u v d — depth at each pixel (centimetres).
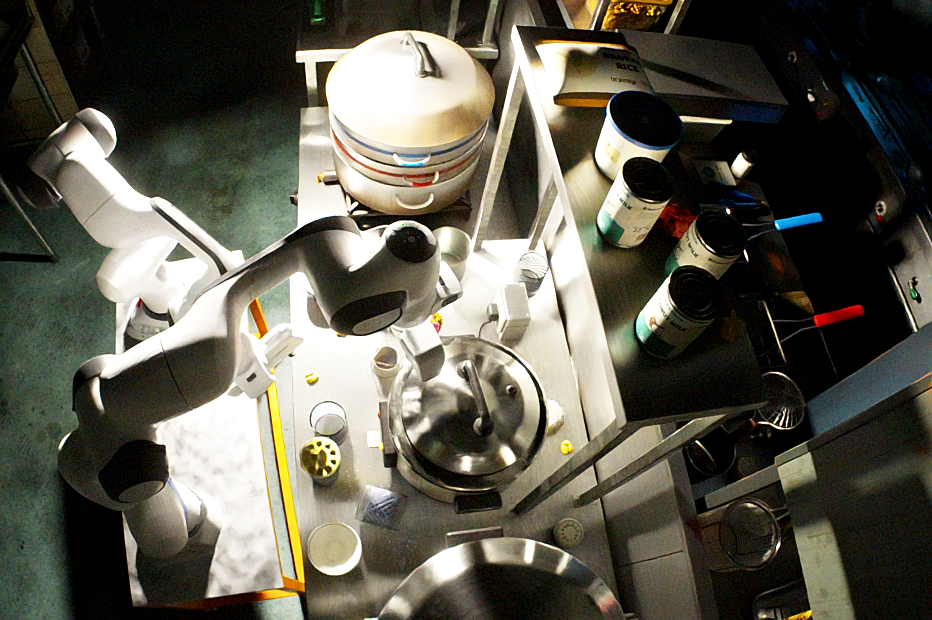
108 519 191.9
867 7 273.4
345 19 242.9
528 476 141.6
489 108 164.3
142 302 142.2
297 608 189.2
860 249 247.8
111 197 91.6
